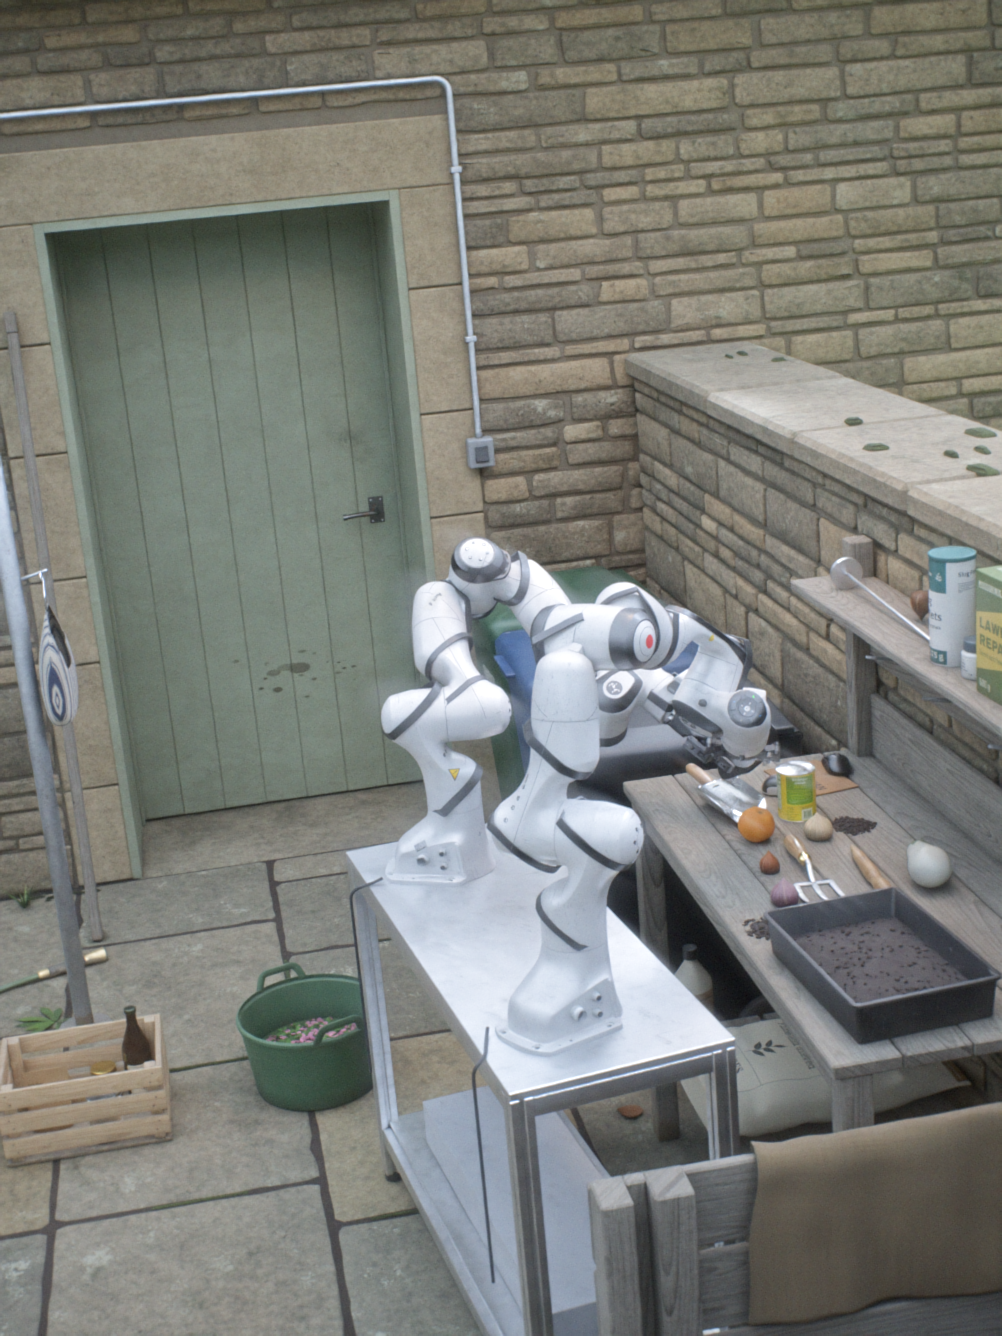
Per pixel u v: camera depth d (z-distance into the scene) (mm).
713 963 4237
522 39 5249
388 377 5895
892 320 5679
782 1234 2519
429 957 3299
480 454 5506
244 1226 3887
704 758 3533
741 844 3492
